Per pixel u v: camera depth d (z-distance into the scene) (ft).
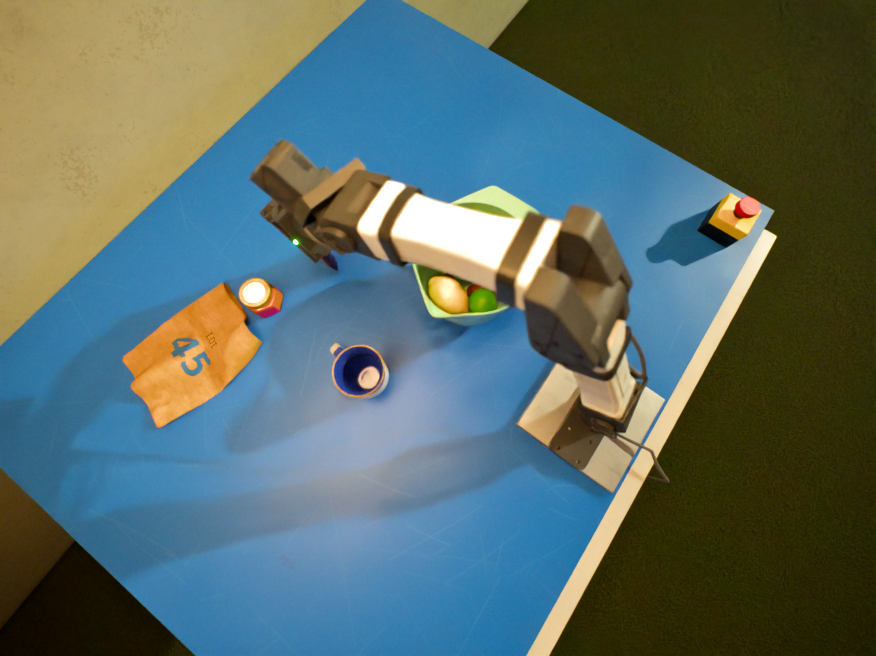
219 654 1.841
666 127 5.520
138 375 2.164
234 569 1.934
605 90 5.678
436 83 2.744
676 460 4.336
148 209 2.453
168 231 2.415
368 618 1.887
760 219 2.493
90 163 2.209
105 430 2.100
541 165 2.577
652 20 6.047
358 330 2.265
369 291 2.329
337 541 1.973
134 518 1.989
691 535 4.291
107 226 2.492
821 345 4.881
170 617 1.877
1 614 3.721
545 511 2.023
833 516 4.361
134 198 2.539
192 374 2.170
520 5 5.962
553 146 2.618
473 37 5.254
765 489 4.426
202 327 2.245
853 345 4.887
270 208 1.601
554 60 5.812
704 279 2.378
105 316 2.266
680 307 2.329
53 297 2.292
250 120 2.640
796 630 4.066
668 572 4.192
